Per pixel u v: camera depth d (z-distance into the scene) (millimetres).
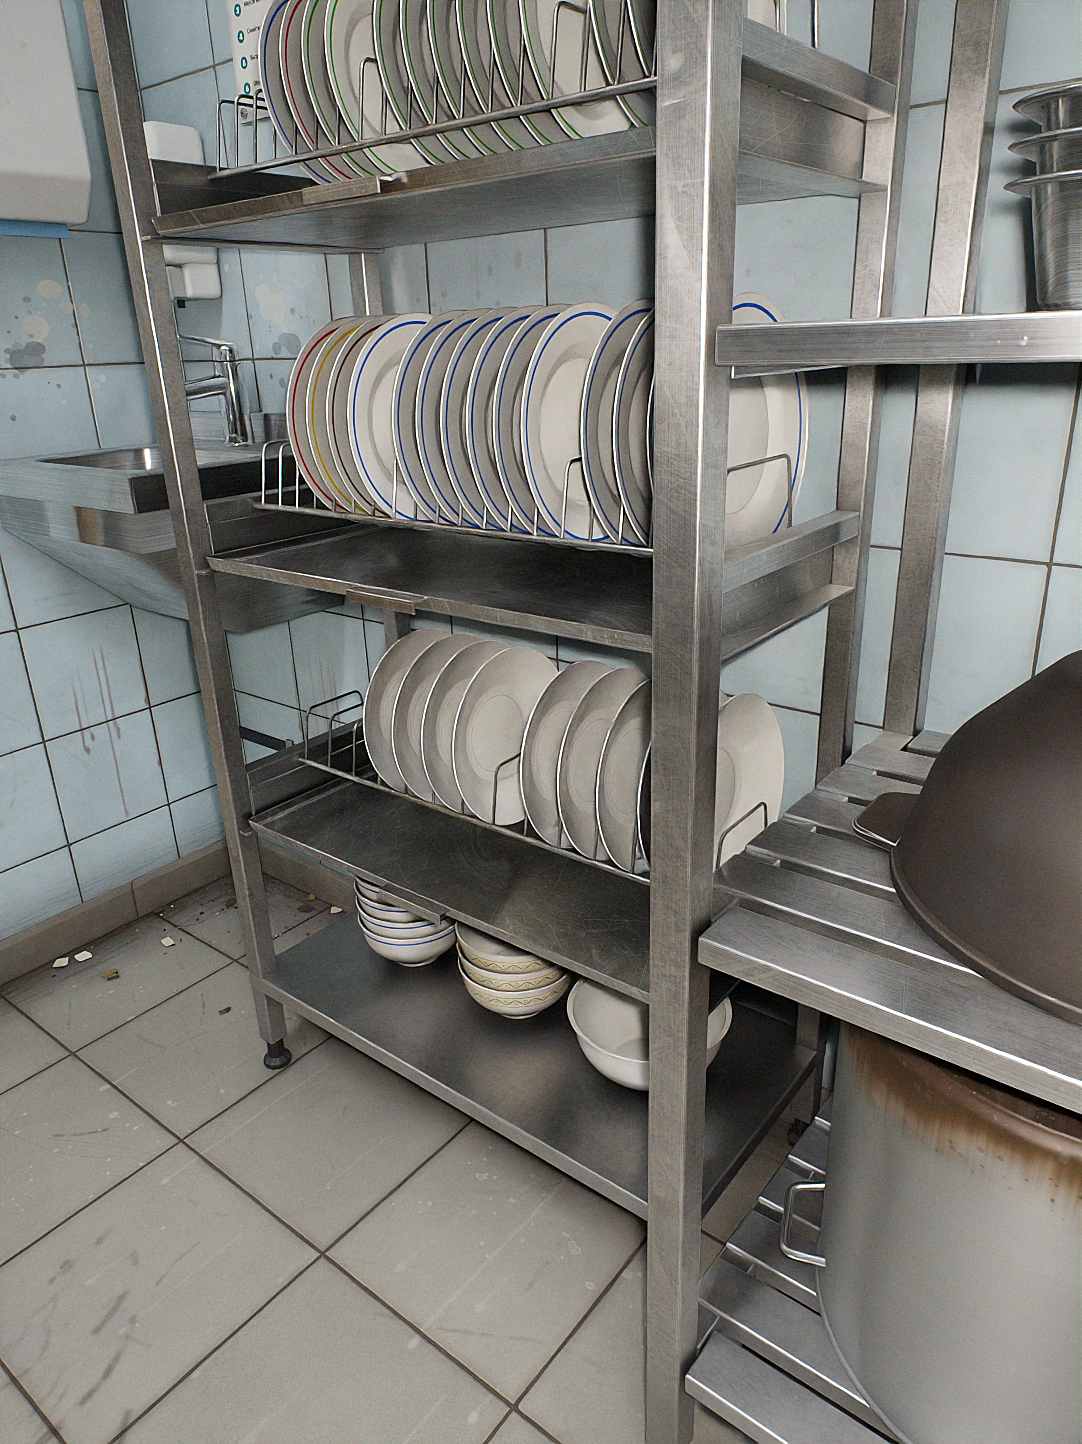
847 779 918
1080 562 913
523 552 1219
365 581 1099
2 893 1671
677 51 505
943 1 845
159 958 1757
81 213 1455
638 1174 1063
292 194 914
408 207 910
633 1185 1049
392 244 1244
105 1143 1349
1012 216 862
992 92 819
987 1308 696
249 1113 1393
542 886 1163
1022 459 916
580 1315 1088
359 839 1289
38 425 1563
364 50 975
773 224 992
